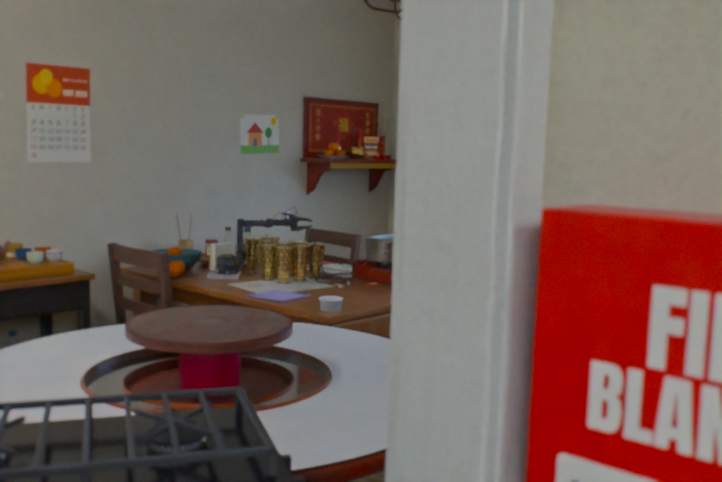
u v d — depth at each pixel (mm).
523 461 863
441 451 864
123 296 3588
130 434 1121
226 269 3613
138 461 1033
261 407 1903
